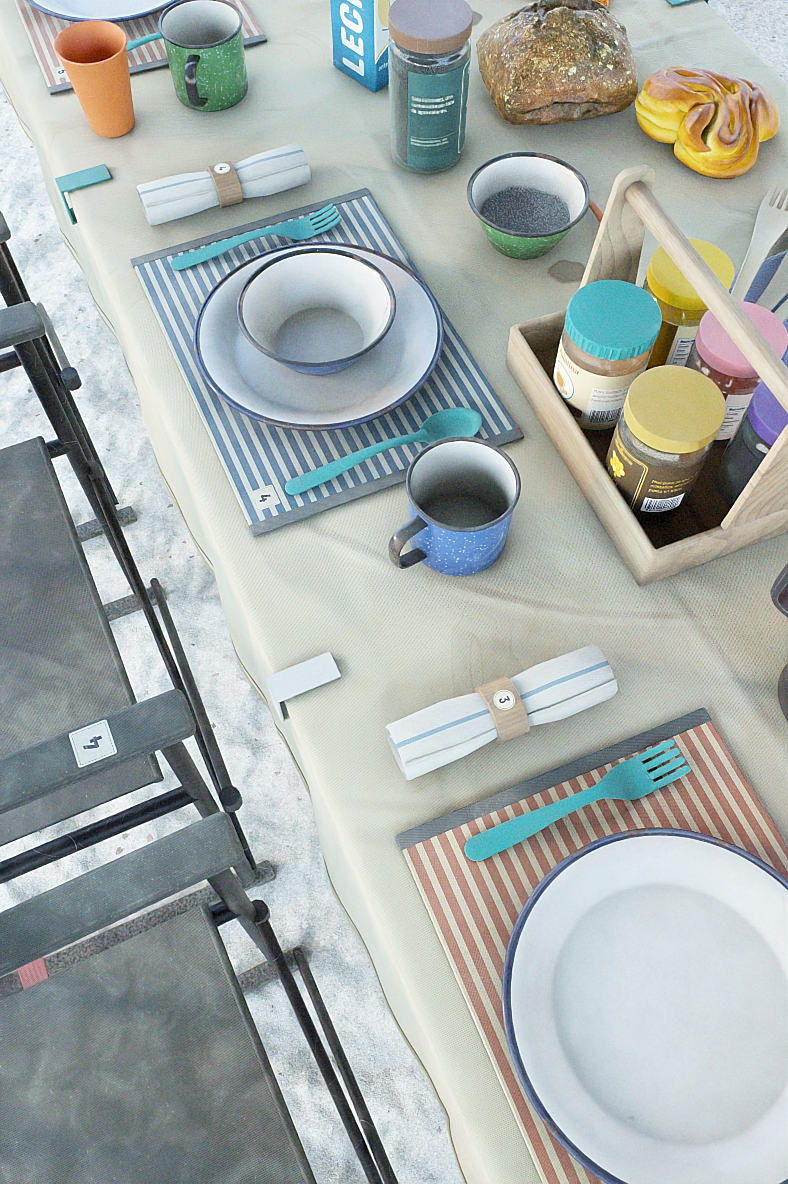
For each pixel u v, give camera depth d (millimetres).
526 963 660
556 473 876
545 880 682
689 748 751
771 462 712
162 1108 885
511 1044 633
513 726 732
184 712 851
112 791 1021
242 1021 917
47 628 1113
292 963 1346
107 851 1439
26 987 932
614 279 883
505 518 770
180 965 941
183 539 1691
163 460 1050
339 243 976
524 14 1059
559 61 1045
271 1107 884
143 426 1806
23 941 761
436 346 914
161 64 1144
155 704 854
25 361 1104
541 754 753
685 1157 615
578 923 686
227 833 801
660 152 1078
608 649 794
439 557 802
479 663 789
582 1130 614
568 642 797
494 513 851
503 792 734
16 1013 921
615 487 808
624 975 670
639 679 782
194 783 993
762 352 706
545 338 917
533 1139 627
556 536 846
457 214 1033
